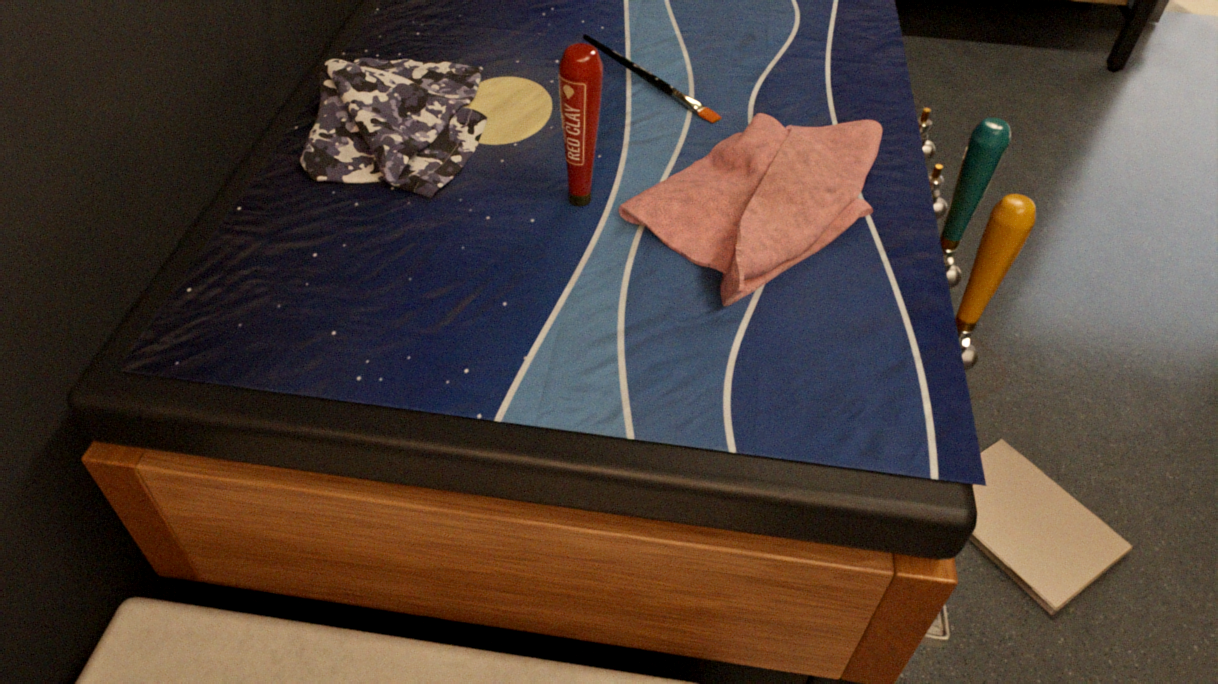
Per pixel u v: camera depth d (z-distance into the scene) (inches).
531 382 26.18
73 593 32.97
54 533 31.51
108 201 32.22
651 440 24.79
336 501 26.67
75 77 29.76
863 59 40.20
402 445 24.77
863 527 24.06
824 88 38.34
